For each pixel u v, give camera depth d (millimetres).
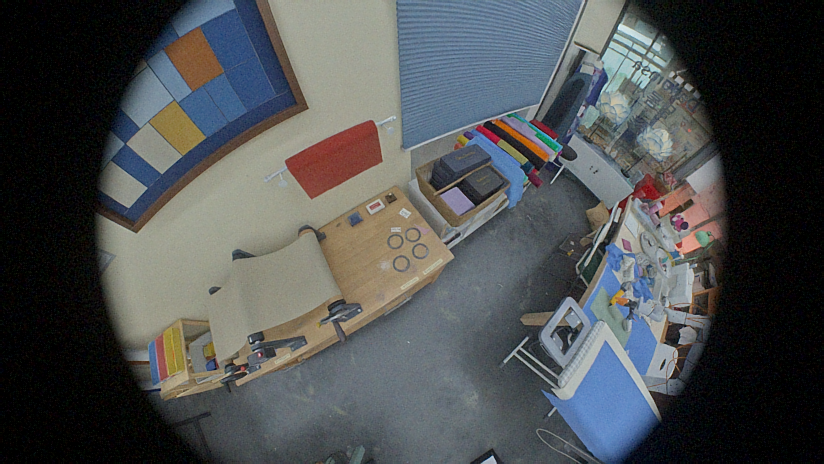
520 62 776
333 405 1087
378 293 828
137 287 342
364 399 1132
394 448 917
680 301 498
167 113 209
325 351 1315
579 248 1732
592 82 1224
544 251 1734
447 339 1381
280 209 733
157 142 225
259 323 505
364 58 467
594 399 435
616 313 739
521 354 1273
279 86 381
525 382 1146
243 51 251
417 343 1371
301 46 337
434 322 1454
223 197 500
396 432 994
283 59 320
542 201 2052
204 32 158
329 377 1207
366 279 860
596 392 450
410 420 1049
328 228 993
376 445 927
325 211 939
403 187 1216
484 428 980
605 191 1762
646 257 869
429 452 896
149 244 338
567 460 667
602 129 1681
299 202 780
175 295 544
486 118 1059
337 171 660
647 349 577
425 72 601
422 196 1127
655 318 498
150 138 204
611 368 489
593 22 653
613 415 365
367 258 911
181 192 364
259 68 309
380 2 333
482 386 1170
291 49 328
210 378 711
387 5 349
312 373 1211
